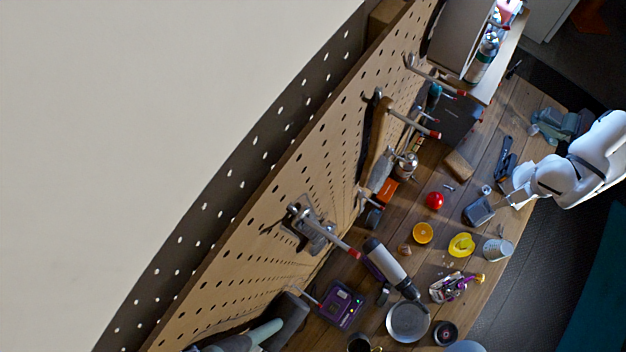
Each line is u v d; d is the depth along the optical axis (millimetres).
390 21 216
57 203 87
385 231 1040
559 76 2126
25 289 87
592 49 2183
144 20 82
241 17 118
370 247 809
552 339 1562
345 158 324
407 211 1052
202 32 105
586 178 579
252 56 140
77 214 98
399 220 1046
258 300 374
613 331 1486
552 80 2120
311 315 978
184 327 192
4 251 73
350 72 200
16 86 57
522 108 1125
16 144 65
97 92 82
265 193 184
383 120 285
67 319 117
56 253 96
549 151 1058
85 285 120
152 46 90
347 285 998
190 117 128
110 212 114
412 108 615
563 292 1645
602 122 566
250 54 138
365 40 251
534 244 1772
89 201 101
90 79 77
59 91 70
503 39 764
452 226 1019
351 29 215
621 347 1435
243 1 113
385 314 956
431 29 333
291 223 258
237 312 310
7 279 78
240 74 141
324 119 198
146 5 79
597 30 2233
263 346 456
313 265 724
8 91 56
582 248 1711
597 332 1509
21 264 82
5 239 72
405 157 933
